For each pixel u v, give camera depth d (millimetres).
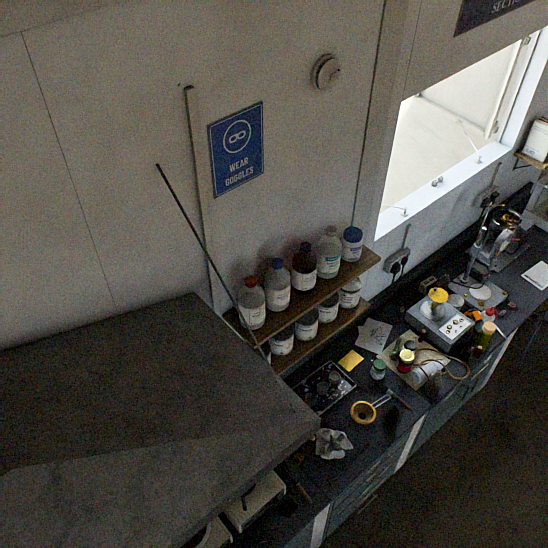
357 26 1661
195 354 1641
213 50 1357
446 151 4012
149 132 1372
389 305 3118
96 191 1368
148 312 1739
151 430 1377
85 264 1484
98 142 1290
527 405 3635
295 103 1676
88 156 1294
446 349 2868
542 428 3523
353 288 2430
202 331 1734
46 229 1334
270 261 2108
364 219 2412
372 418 2598
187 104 1388
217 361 1642
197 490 1381
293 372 2816
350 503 2898
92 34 1131
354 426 2612
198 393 1519
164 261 1694
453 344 2843
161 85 1315
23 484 1204
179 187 1553
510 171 3362
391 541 3062
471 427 3529
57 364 1468
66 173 1281
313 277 2092
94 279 1539
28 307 1438
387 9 1696
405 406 2673
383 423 2622
